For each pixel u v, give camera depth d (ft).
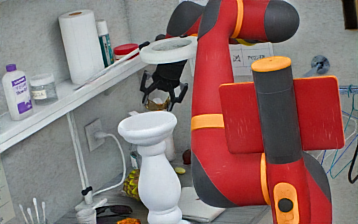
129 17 10.236
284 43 9.453
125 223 8.717
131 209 9.028
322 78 6.362
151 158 7.952
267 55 9.592
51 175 9.207
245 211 8.659
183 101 10.329
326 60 9.283
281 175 6.522
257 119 6.610
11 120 8.308
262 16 7.286
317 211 6.681
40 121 8.137
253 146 6.705
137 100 10.500
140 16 10.161
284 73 6.277
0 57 8.498
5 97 8.578
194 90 7.201
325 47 9.252
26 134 7.979
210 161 6.965
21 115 8.243
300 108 6.478
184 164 10.091
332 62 9.280
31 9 8.851
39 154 9.035
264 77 6.283
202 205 8.800
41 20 8.986
